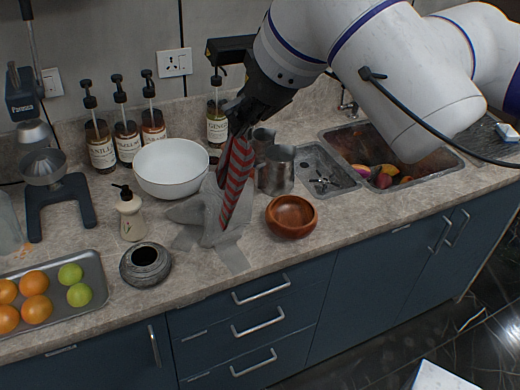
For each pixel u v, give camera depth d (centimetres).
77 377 104.4
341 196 129.2
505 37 42.2
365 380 182.5
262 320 128.9
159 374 122.0
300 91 155.1
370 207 126.1
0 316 87.1
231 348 131.7
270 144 131.9
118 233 112.7
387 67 37.6
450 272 179.7
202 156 129.5
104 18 110.8
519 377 183.9
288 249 111.7
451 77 36.6
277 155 128.5
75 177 124.5
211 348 125.8
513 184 150.8
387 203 127.9
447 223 144.6
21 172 102.5
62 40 109.4
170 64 127.0
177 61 127.3
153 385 124.9
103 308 95.3
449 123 36.1
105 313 94.3
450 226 137.1
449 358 191.5
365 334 181.0
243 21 129.6
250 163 69.7
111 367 108.2
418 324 205.2
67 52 112.0
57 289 97.8
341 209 124.7
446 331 202.7
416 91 36.8
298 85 50.3
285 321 136.6
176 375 130.7
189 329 113.1
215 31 127.7
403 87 37.2
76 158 131.6
